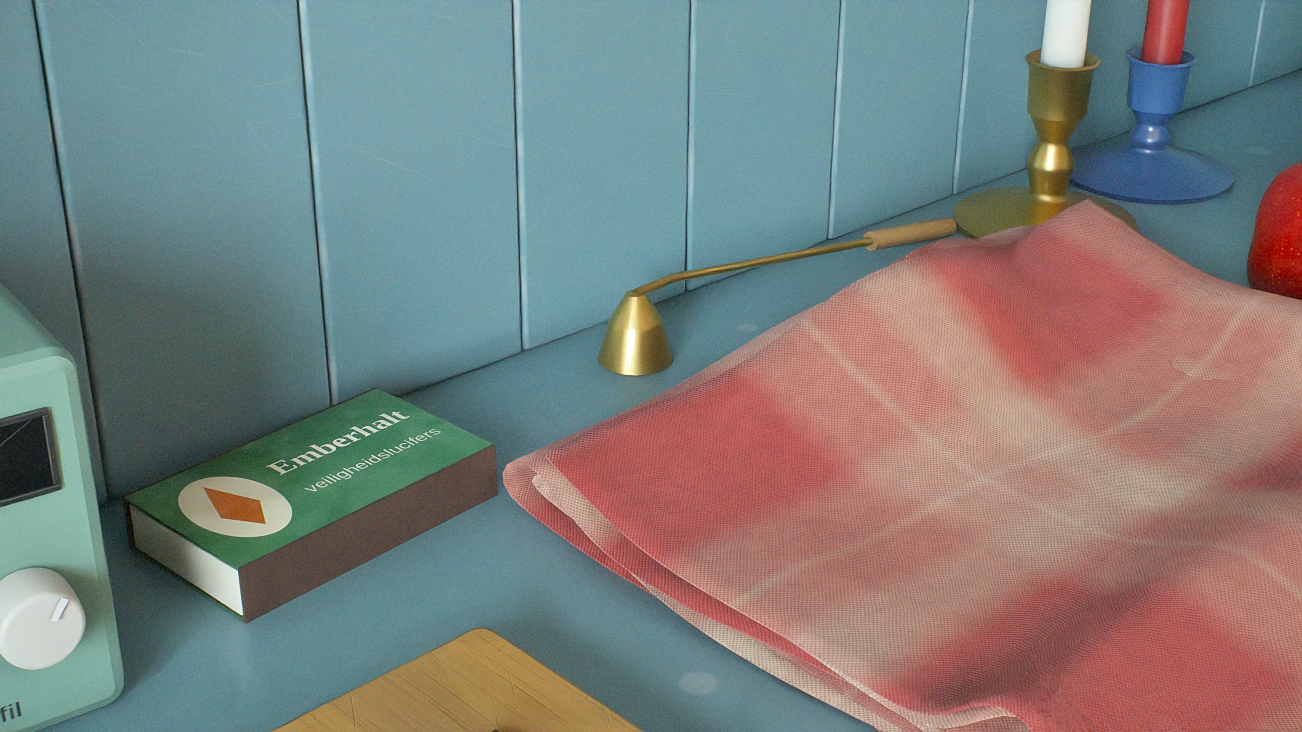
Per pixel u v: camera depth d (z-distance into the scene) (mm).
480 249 717
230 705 535
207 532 584
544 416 703
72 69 573
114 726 525
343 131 652
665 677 549
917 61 865
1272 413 669
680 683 546
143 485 646
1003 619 551
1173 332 717
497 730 488
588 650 561
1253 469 630
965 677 520
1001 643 537
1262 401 676
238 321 650
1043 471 638
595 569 603
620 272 776
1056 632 535
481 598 587
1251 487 612
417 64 665
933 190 910
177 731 523
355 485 612
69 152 582
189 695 539
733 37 773
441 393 720
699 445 630
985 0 885
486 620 576
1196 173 935
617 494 607
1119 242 759
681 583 577
